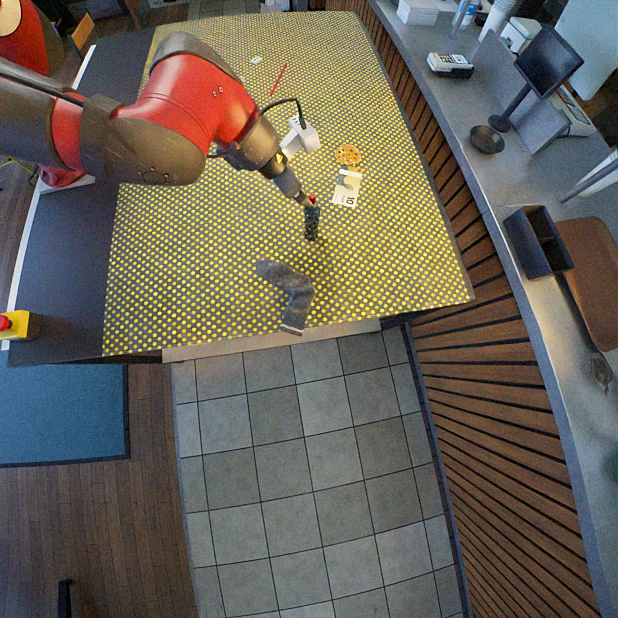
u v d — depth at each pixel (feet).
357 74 2.655
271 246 1.965
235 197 2.081
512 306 2.117
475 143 2.236
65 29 7.514
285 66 2.608
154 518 3.658
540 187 2.221
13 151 0.543
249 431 4.149
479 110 2.490
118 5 7.498
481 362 2.701
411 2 2.793
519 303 1.962
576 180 2.298
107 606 3.163
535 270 1.828
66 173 1.951
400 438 4.234
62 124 0.533
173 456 3.960
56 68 1.251
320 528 3.773
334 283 1.904
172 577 3.408
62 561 3.297
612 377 1.718
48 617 3.022
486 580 2.793
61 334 1.684
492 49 2.420
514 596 2.245
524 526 2.141
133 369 4.319
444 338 3.302
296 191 1.280
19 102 0.467
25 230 1.920
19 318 1.528
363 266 1.956
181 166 0.734
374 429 4.259
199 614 3.263
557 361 1.735
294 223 2.035
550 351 1.755
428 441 4.237
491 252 2.265
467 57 2.812
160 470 3.882
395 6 3.123
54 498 3.587
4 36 0.897
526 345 2.018
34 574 3.181
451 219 2.795
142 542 3.531
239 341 3.835
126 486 3.765
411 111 3.104
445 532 3.813
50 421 3.930
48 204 1.993
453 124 2.386
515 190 2.182
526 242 1.863
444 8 3.230
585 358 1.752
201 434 4.089
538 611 1.923
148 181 0.747
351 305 1.861
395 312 1.863
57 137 0.548
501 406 2.394
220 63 0.794
